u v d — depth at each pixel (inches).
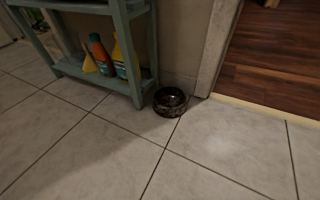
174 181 15.92
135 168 17.13
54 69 30.10
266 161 17.00
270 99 24.26
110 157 18.26
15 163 18.28
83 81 30.70
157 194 15.10
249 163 16.93
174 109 21.22
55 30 32.08
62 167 17.63
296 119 20.86
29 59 39.53
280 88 26.13
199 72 21.37
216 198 14.61
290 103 23.40
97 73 26.38
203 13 16.37
